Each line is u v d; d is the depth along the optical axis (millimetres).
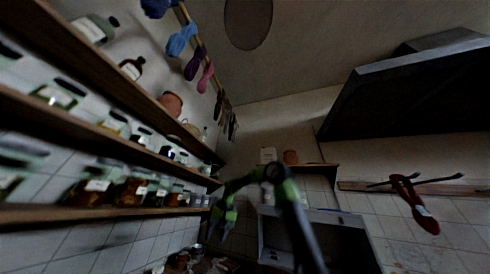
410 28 1035
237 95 1867
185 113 1134
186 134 883
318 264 173
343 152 1112
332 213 709
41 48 418
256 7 688
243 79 1616
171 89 989
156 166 800
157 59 882
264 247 930
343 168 1047
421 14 959
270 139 1467
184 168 780
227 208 370
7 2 317
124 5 695
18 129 374
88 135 431
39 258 391
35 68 410
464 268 629
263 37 808
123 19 684
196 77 1362
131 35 719
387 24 1027
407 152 953
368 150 1052
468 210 716
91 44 402
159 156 613
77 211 346
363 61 1289
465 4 895
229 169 1447
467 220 700
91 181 414
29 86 397
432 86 623
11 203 338
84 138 462
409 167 904
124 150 550
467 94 642
